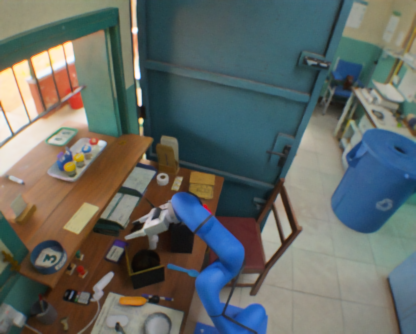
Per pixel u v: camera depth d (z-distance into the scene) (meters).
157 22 1.232
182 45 1.279
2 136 2.851
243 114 1.442
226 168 1.737
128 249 1.163
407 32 2.886
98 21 0.889
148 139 1.393
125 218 1.276
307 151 3.342
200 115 1.521
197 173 1.433
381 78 3.478
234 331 0.724
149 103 1.562
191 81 1.396
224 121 1.504
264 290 1.845
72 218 0.942
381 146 2.003
